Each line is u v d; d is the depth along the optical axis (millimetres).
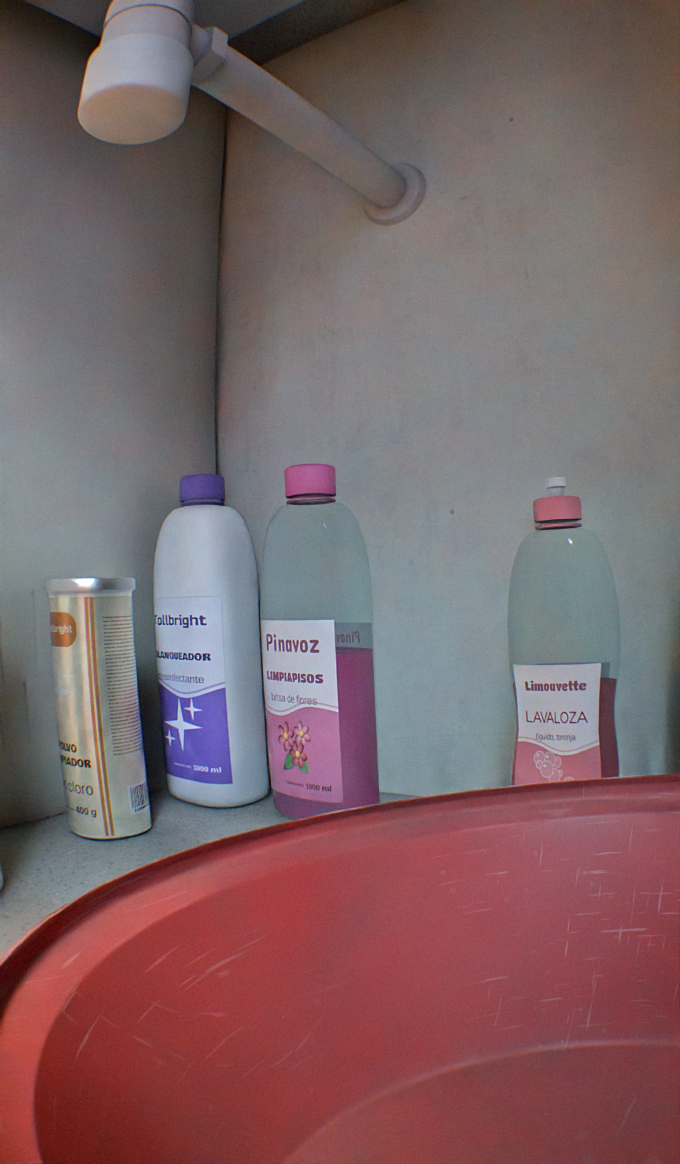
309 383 657
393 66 621
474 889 223
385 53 627
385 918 211
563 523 423
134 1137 100
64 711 459
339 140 509
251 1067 157
